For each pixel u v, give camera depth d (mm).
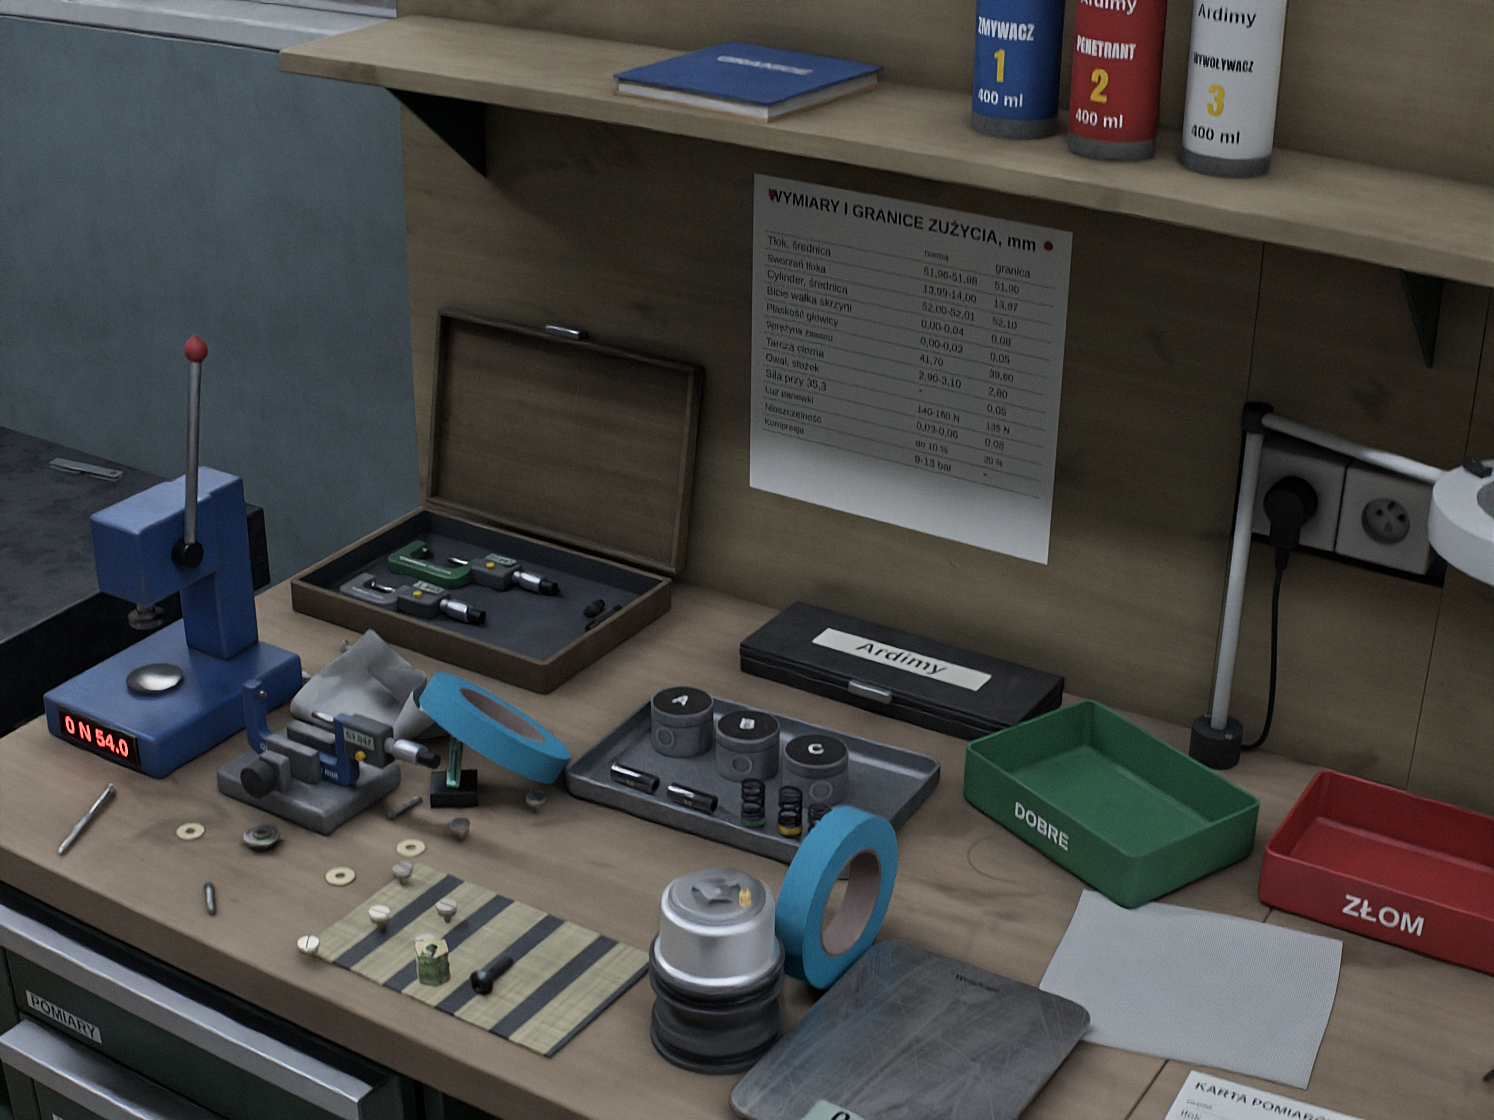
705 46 1816
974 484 1845
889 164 1558
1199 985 1499
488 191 2002
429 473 2122
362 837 1653
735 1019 1400
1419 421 1609
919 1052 1404
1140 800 1715
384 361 2209
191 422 1686
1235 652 1736
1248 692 1781
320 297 2223
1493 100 1484
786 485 1952
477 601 2005
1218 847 1613
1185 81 1603
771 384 1917
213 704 1755
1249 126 1482
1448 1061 1421
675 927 1373
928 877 1620
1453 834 1633
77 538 2126
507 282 2033
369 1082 1491
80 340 2460
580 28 1876
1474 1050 1432
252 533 2195
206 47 2173
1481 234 1398
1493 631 1642
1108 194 1476
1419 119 1518
